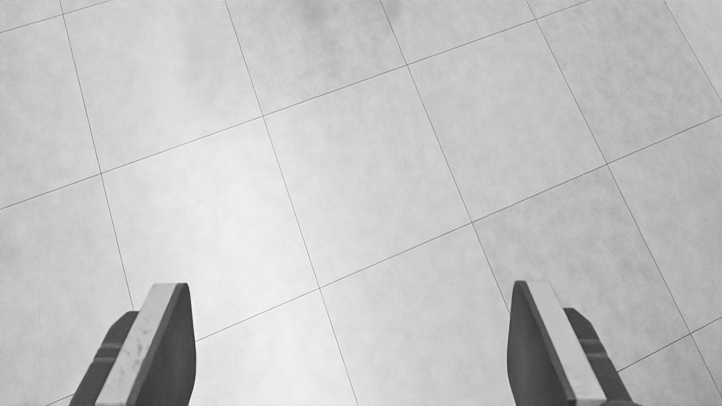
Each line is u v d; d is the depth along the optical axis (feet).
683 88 4.439
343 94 4.138
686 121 4.351
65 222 3.669
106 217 3.705
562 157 4.157
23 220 3.648
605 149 4.211
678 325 3.859
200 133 3.941
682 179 4.198
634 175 4.169
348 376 3.555
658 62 4.490
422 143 4.082
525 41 4.429
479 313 3.752
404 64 4.263
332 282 3.722
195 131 3.942
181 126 3.943
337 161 3.977
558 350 0.385
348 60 4.227
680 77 4.468
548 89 4.319
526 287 0.443
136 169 3.820
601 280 3.902
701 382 3.756
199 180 3.840
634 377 3.723
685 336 3.843
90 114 3.905
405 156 4.038
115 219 3.706
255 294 3.649
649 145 4.257
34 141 3.810
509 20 4.473
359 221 3.862
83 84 3.966
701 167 4.244
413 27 4.368
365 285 3.735
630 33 4.548
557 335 0.397
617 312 3.845
